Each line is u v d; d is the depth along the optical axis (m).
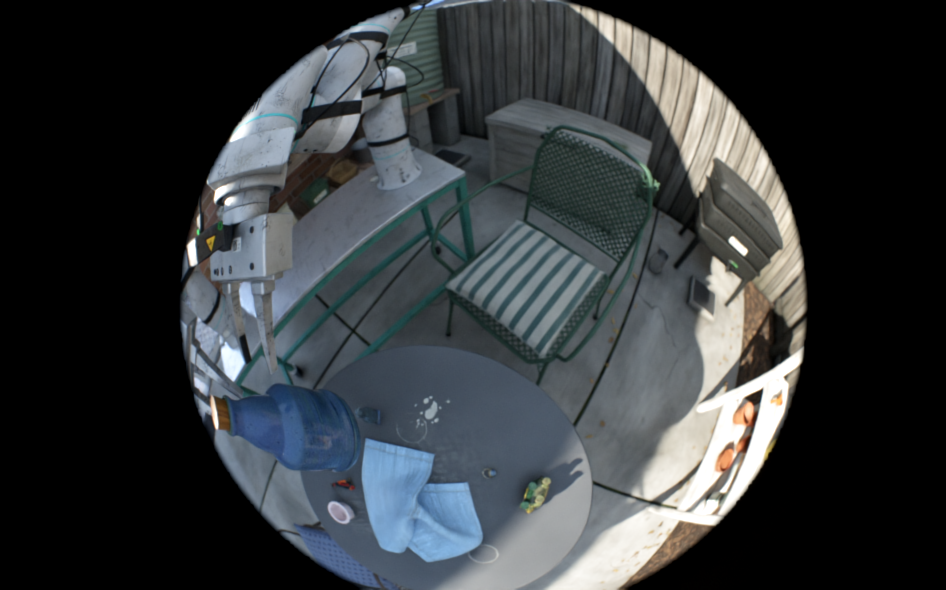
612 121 1.380
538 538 0.364
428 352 0.552
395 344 1.299
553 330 0.782
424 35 0.945
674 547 0.622
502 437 0.473
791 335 0.819
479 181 1.821
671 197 1.568
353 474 0.425
